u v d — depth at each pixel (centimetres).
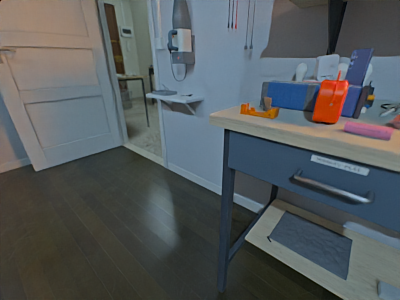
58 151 184.8
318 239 83.3
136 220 122.3
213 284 86.7
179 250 102.7
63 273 91.1
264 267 94.0
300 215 98.2
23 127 160.9
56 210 130.3
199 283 87.1
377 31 65.8
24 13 143.1
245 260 97.4
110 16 422.8
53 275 90.2
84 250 102.4
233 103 113.0
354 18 68.5
